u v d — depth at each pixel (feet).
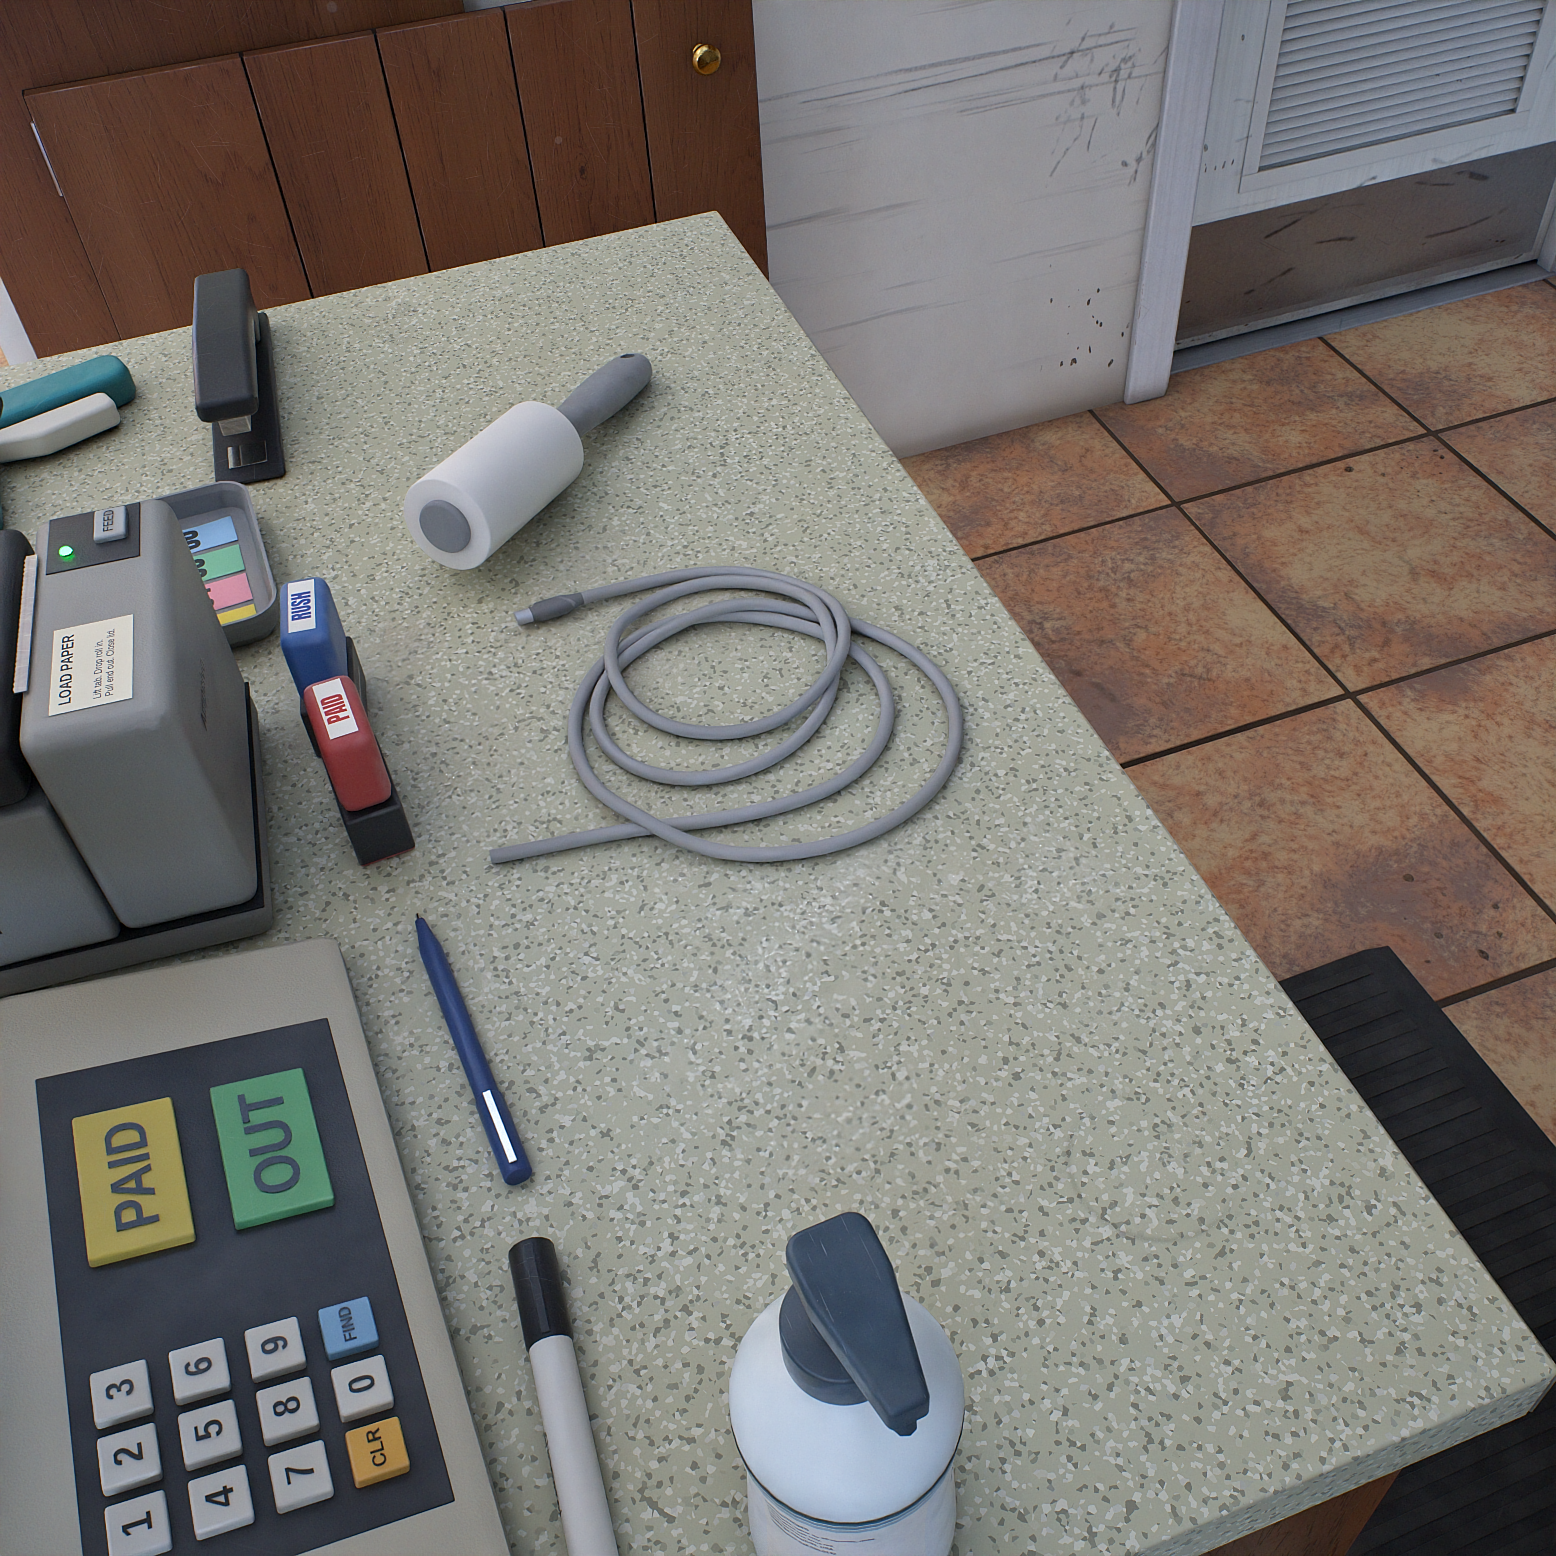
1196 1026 2.022
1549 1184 4.978
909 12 6.357
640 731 2.451
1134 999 2.056
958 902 2.183
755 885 2.223
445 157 5.781
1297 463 7.736
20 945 2.065
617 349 3.234
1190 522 7.467
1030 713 2.434
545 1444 1.696
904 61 6.493
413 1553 1.548
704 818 2.286
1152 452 7.861
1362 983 5.544
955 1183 1.886
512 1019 2.085
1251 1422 1.674
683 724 2.423
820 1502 1.302
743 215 6.323
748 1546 1.613
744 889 2.219
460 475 2.581
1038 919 2.155
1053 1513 1.620
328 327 3.355
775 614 2.593
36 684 1.917
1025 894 2.187
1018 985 2.081
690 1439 1.692
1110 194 7.288
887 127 6.669
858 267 7.088
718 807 2.331
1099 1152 1.904
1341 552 7.246
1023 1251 1.821
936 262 7.213
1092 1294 1.781
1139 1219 1.841
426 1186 1.919
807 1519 1.333
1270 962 5.672
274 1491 1.556
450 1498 1.591
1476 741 6.376
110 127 5.348
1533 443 7.750
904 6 6.333
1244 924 5.796
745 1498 1.646
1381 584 7.076
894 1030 2.042
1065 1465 1.653
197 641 2.126
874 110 6.595
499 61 5.608
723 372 3.153
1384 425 7.919
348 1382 1.647
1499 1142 5.085
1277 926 5.782
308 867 2.290
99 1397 1.596
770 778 2.366
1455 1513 4.318
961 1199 1.871
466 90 5.641
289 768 2.434
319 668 2.327
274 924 2.219
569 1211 1.886
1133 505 7.570
